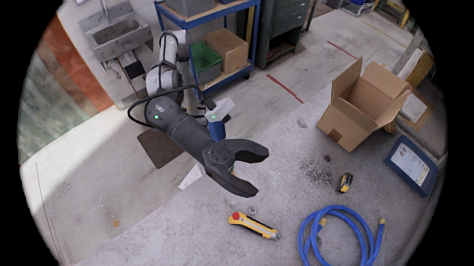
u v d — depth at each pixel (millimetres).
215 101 2017
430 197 616
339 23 2976
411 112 853
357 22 3039
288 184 676
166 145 1728
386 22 3150
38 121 1901
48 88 2196
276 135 787
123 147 1722
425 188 645
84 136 1788
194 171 1584
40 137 1783
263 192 662
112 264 533
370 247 547
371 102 786
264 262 546
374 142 767
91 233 1316
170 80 387
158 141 1751
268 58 2240
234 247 570
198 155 362
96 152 1692
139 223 605
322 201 642
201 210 630
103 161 1644
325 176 691
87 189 1502
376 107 779
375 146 756
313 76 2228
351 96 852
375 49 2596
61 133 1809
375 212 615
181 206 637
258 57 2202
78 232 1312
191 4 1205
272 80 2186
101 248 557
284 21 1855
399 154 725
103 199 1462
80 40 1281
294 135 787
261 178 689
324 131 788
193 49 1899
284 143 767
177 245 572
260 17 1788
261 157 381
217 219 615
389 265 516
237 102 2008
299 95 2060
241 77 2215
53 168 1596
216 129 325
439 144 756
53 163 1623
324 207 607
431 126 813
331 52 2503
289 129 803
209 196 655
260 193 660
